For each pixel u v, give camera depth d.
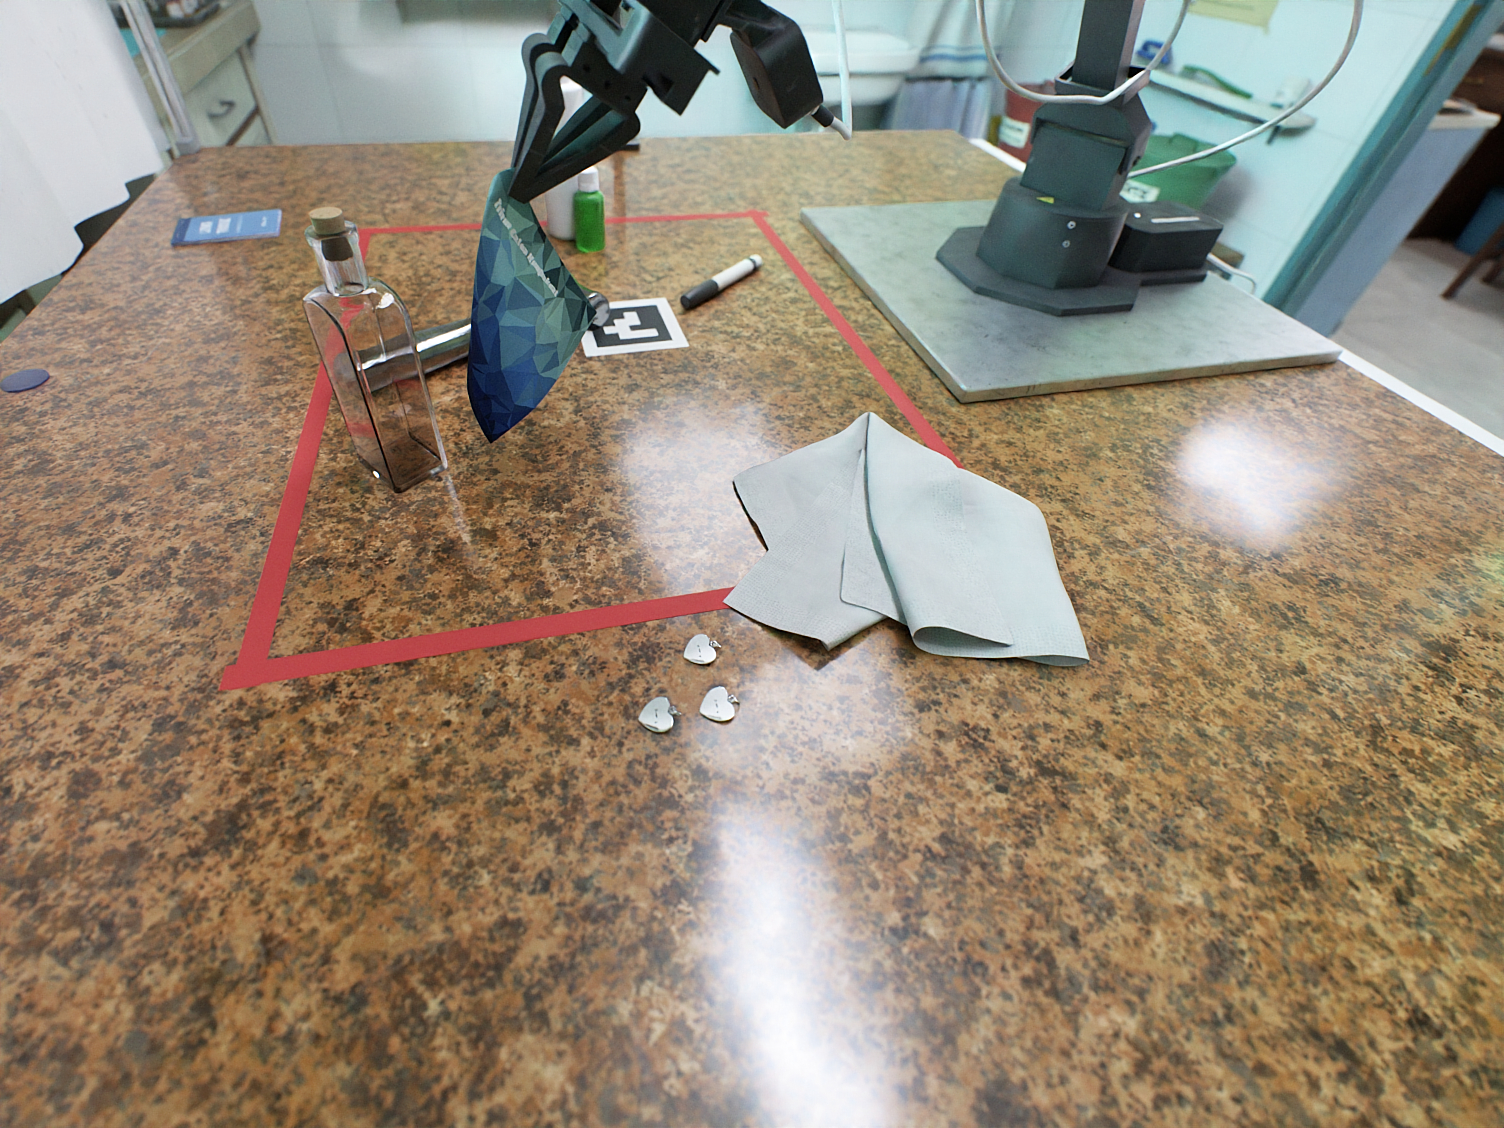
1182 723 0.374
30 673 0.366
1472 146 1.836
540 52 0.342
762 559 0.445
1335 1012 0.280
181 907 0.290
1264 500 0.514
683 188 0.946
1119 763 0.355
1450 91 1.576
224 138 1.687
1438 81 1.540
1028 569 0.430
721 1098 0.252
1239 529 0.489
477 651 0.388
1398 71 1.573
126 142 0.865
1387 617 0.435
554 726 0.357
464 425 0.539
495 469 0.502
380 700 0.363
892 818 0.330
